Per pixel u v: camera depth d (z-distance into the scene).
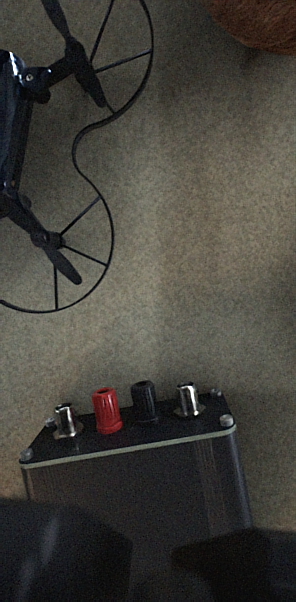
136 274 0.173
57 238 0.155
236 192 0.168
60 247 0.161
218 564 0.070
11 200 0.140
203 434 0.136
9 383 0.181
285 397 0.177
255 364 0.176
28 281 0.175
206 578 0.075
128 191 0.170
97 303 0.175
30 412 0.182
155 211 0.170
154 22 0.162
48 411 0.182
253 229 0.170
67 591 0.052
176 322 0.175
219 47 0.162
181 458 0.137
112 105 0.166
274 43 0.128
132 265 0.173
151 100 0.165
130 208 0.170
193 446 0.137
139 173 0.169
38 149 0.169
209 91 0.164
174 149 0.167
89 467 0.139
